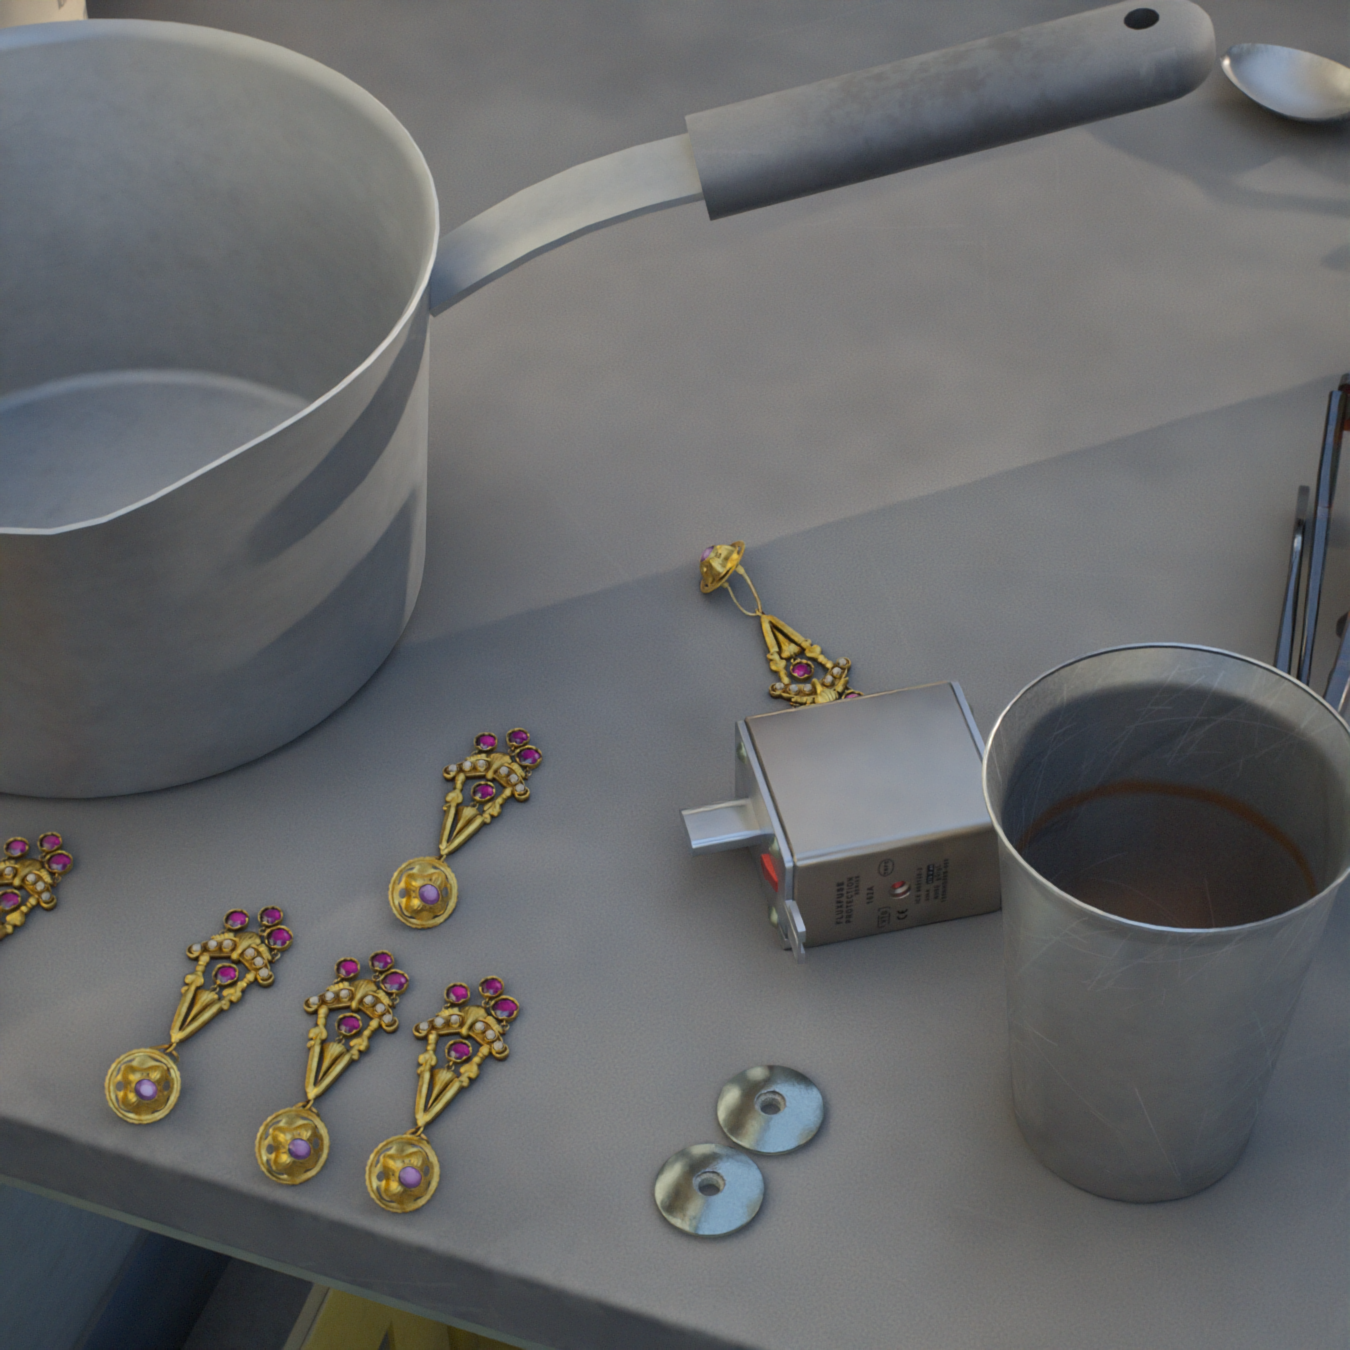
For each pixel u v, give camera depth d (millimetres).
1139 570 767
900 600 761
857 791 678
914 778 680
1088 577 766
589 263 854
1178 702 616
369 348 777
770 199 700
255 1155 649
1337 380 816
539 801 717
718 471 794
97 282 800
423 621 758
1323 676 741
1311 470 792
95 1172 660
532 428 807
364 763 726
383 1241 638
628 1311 624
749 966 682
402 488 715
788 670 745
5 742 699
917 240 859
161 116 769
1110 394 813
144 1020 674
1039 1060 618
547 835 709
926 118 693
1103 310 837
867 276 848
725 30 930
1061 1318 619
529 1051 667
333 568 698
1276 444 799
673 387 817
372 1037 670
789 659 747
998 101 692
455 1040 667
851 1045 667
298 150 759
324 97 743
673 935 689
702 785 720
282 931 688
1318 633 751
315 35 931
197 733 705
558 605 761
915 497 787
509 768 722
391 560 723
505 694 741
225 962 685
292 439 659
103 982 681
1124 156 885
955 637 752
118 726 693
